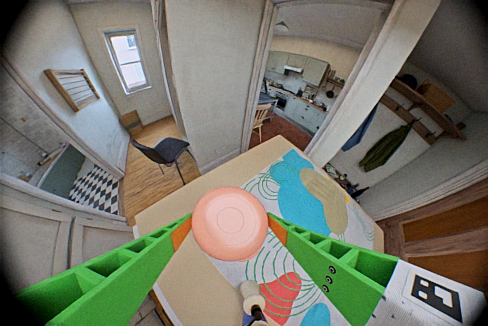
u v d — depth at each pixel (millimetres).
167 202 370
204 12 217
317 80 1953
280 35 1885
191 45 338
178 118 1557
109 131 820
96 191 604
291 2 232
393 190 516
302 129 2949
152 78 1379
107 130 771
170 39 243
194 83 548
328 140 640
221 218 78
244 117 1217
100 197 599
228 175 547
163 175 1228
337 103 538
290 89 2927
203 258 262
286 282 230
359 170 1009
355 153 991
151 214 306
